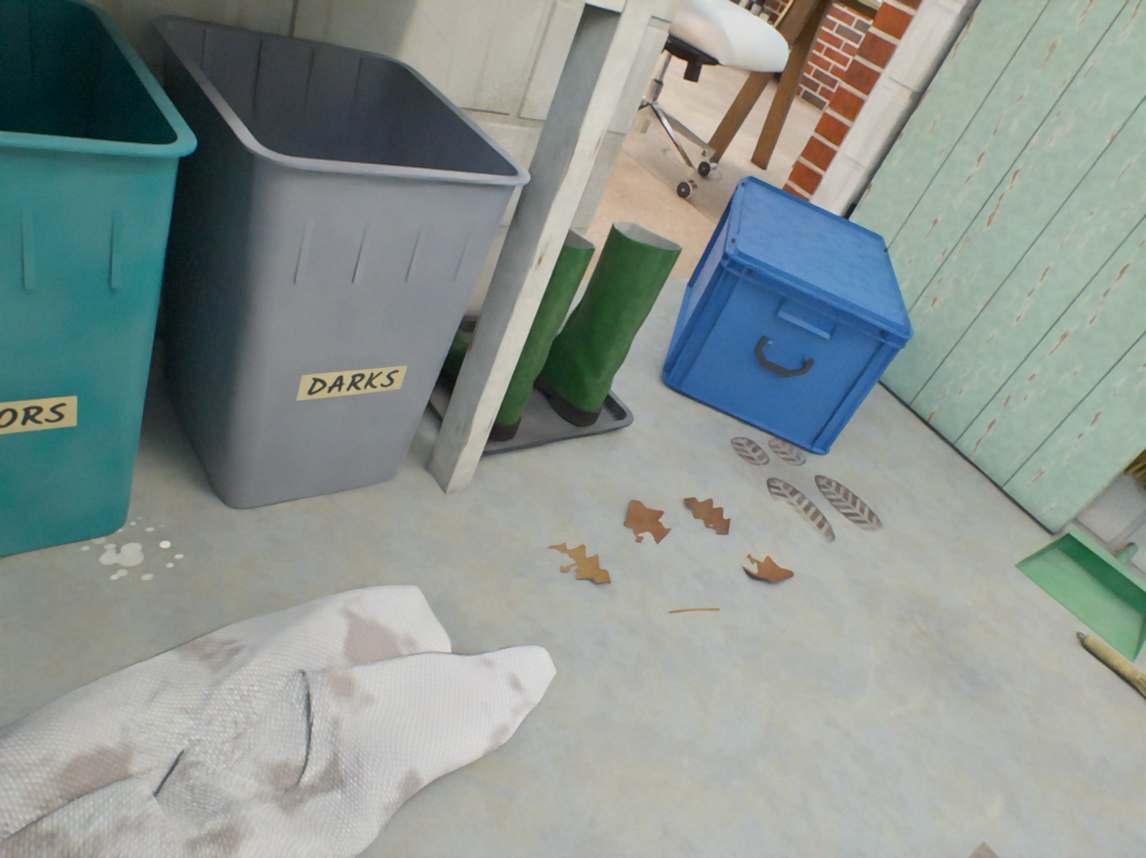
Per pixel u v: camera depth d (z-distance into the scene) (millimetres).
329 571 1026
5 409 758
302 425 999
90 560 918
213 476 1048
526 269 989
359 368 984
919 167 1989
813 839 977
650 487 1411
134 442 882
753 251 1587
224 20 1003
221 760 786
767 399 1673
